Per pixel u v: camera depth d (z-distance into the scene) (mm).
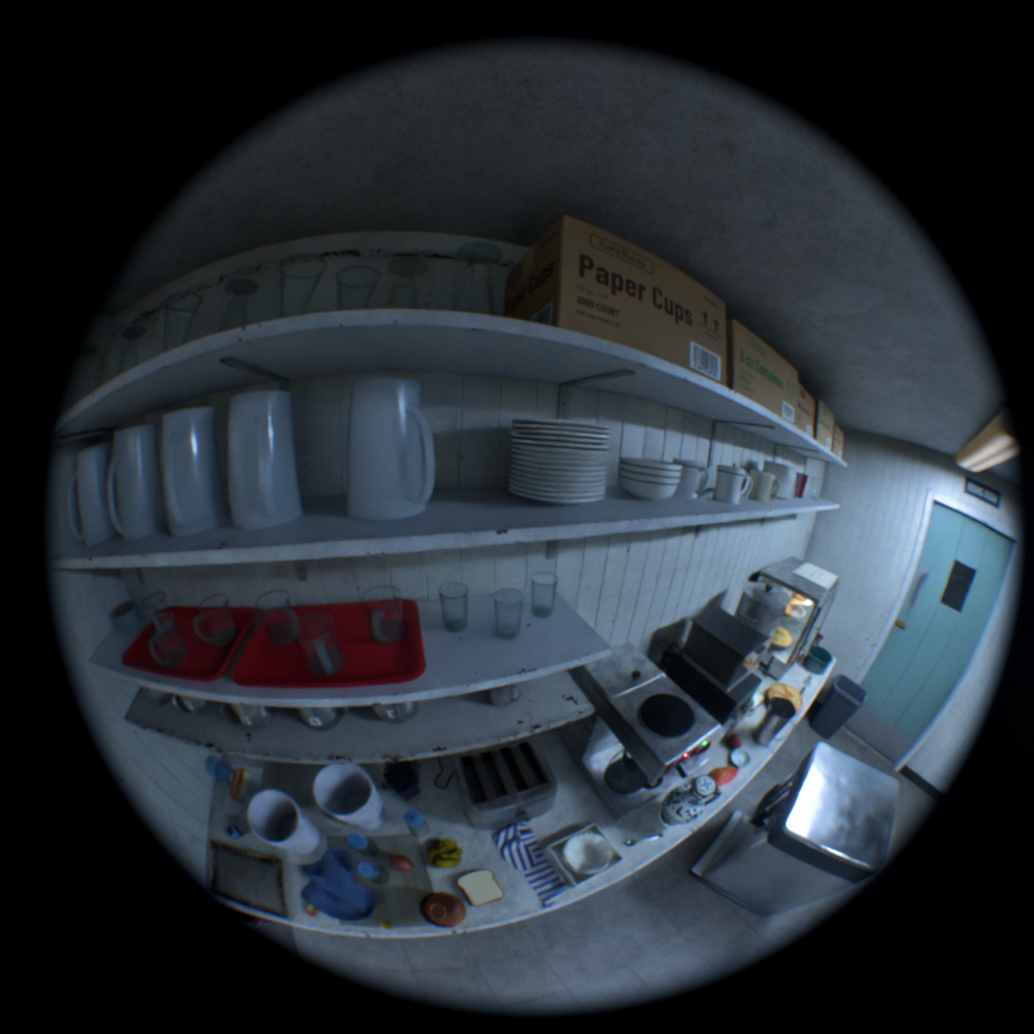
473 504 506
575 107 99
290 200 171
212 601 441
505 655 528
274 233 237
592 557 844
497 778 723
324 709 444
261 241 238
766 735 789
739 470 686
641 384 547
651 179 226
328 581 574
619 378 522
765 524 1288
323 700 350
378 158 161
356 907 207
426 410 560
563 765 864
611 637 999
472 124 131
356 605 590
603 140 159
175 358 134
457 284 489
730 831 824
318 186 172
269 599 517
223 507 401
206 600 431
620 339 386
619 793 683
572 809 684
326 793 502
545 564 788
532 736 994
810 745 1224
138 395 139
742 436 992
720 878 509
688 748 515
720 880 503
